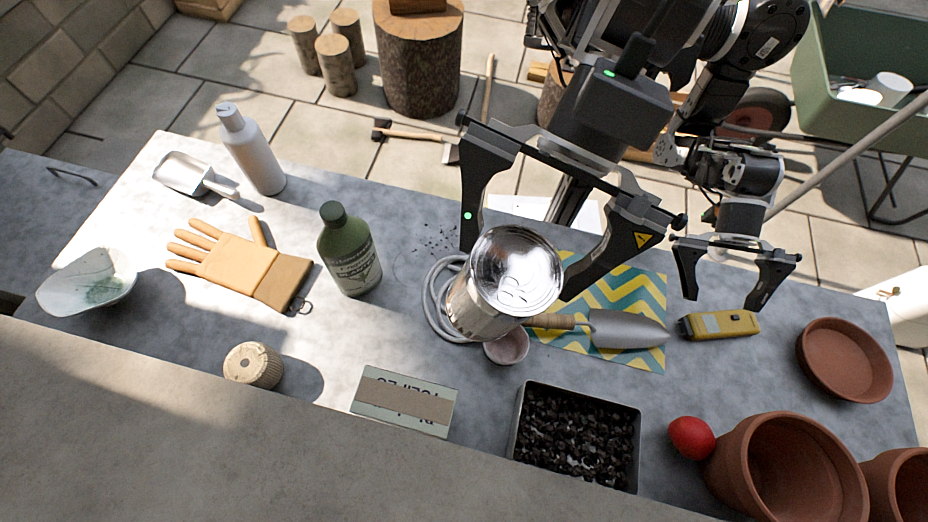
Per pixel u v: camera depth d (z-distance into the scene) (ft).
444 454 1.352
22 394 1.376
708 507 1.983
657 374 2.261
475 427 2.105
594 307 2.417
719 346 2.345
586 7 1.002
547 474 1.338
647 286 2.491
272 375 2.032
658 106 0.604
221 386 1.421
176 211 2.609
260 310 2.339
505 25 8.028
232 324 2.297
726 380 2.260
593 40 0.831
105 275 2.338
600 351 2.300
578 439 2.010
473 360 2.257
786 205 4.712
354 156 6.440
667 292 2.484
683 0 0.718
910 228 6.223
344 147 6.513
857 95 5.291
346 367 2.215
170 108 6.745
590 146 0.834
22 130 5.866
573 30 0.991
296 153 6.424
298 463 1.317
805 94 5.370
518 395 2.109
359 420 1.390
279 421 1.375
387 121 6.732
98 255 2.297
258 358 1.988
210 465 1.301
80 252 2.458
